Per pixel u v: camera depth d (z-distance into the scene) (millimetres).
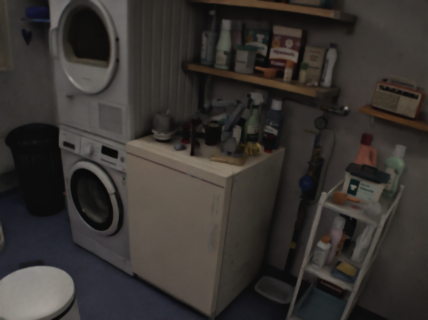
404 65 1519
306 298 2088
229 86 2063
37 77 2824
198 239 1793
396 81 1525
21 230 2650
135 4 1481
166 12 1643
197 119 2292
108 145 1920
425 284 1920
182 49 1844
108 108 1801
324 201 1598
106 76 1694
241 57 1713
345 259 1880
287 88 1641
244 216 1847
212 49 1843
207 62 1879
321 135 1828
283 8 1478
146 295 2216
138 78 1689
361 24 1538
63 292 1298
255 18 1795
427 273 1888
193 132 1632
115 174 1976
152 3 1555
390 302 2092
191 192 1683
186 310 2145
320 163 1942
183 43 1830
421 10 1374
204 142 1876
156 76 1779
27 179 2866
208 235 1743
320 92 1562
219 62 1799
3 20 2415
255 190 1832
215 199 1621
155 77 1776
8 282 1307
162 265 2045
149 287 2277
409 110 1502
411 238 1859
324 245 1713
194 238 1806
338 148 1875
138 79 1692
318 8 1401
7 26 2424
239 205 1746
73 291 1320
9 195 3065
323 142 1906
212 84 2118
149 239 2009
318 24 1642
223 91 2100
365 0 1478
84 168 2060
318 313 2028
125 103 1716
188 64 1871
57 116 3085
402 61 1516
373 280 2096
